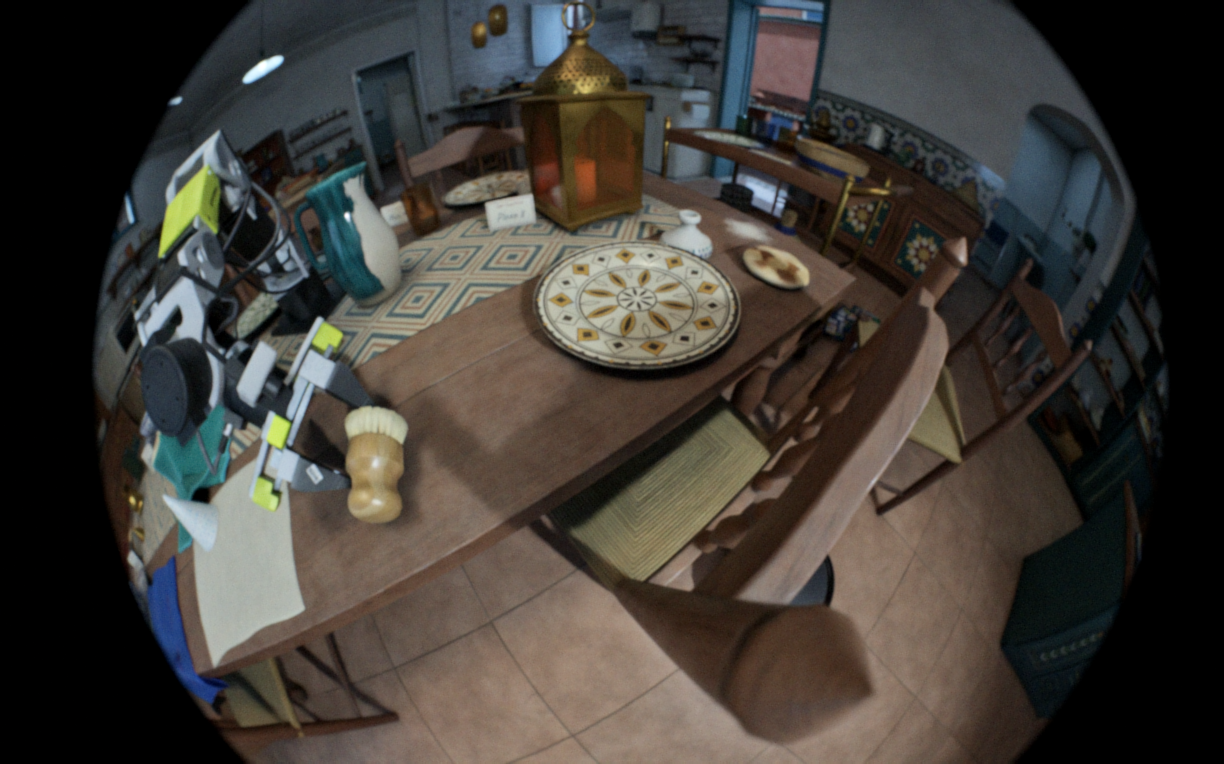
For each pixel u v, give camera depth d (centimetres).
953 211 112.7
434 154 64.9
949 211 113.4
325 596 15.3
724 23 168.8
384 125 438.4
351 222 28.3
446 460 24.7
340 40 126.8
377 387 29.2
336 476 18.4
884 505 85.9
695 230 43.4
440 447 25.4
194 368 6.8
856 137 162.9
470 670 60.3
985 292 221.6
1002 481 88.7
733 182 116.7
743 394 68.2
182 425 5.6
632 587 25.1
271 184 197.5
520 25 271.8
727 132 95.7
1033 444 98.8
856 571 78.1
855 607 70.7
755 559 10.9
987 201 102.5
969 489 89.9
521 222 51.4
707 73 222.3
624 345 31.0
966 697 32.2
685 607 10.0
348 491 21.7
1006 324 47.9
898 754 29.1
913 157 135.2
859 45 106.3
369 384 29.4
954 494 89.8
